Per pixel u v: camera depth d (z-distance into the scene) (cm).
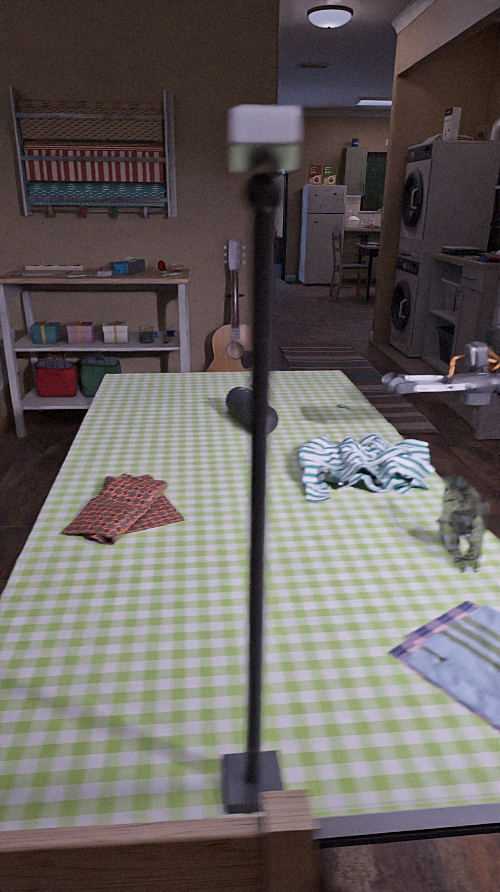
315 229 974.8
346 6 464.2
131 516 107.6
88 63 326.4
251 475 46.6
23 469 307.7
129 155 335.9
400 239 553.5
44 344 341.9
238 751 63.9
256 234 39.8
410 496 120.3
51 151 332.9
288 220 1033.6
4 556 232.2
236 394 159.5
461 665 75.0
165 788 59.8
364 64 656.6
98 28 320.7
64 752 63.6
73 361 387.5
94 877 40.0
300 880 39.7
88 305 374.8
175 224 360.3
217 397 180.5
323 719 68.0
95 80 329.6
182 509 114.3
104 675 74.0
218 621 83.8
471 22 367.7
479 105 523.8
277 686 72.6
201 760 62.9
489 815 59.5
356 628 82.7
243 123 37.1
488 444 346.1
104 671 74.7
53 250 361.3
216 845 40.0
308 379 200.0
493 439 353.6
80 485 123.6
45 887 39.9
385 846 128.6
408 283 535.5
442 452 334.2
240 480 126.5
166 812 57.5
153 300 376.3
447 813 58.8
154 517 111.0
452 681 73.0
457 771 61.9
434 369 503.3
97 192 341.8
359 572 95.3
